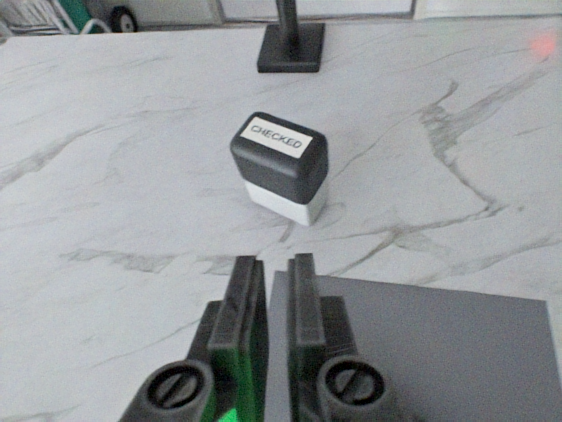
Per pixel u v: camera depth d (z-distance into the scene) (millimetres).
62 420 218
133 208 289
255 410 70
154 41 397
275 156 203
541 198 242
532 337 202
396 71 320
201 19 1769
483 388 194
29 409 224
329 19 1658
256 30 379
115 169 312
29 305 260
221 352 63
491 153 265
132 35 409
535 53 306
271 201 251
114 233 280
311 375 64
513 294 215
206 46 378
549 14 1463
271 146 206
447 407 192
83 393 224
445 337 208
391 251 240
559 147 259
